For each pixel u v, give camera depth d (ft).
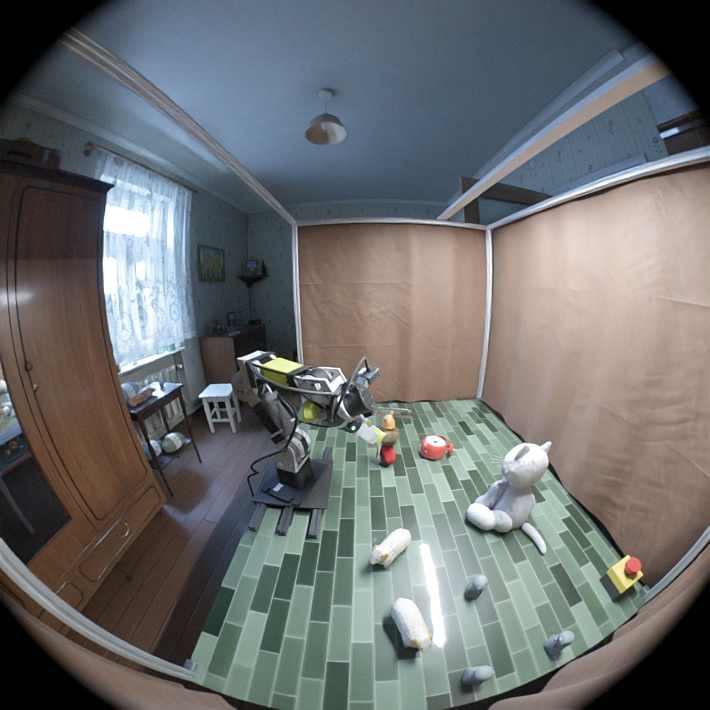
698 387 0.450
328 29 1.759
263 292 12.668
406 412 3.530
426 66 2.580
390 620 0.867
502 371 3.181
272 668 0.529
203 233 8.070
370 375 1.893
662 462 0.643
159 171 4.966
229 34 1.478
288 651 0.654
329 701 0.360
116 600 1.371
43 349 1.555
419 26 1.570
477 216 4.157
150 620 1.360
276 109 4.021
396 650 0.664
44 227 1.285
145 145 3.812
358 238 3.315
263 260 12.235
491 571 1.068
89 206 1.943
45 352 1.588
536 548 1.117
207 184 7.442
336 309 3.604
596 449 1.315
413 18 1.407
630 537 0.675
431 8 1.117
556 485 1.660
